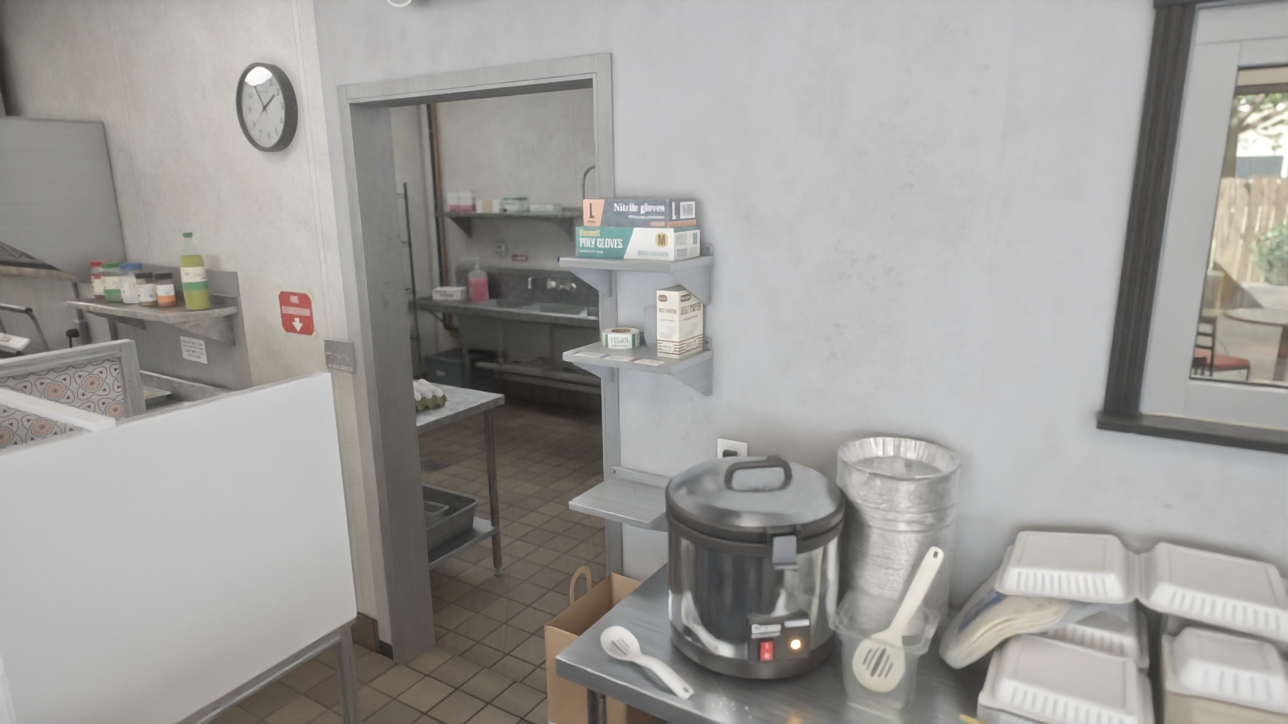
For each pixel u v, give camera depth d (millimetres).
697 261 1811
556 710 2024
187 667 1549
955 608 1739
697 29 1788
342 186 2572
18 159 3083
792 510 1418
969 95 1514
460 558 3777
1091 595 1352
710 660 1486
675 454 2066
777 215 1776
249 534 1637
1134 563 1445
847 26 1610
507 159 6177
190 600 1540
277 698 2758
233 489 1595
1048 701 1215
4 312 4320
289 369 2953
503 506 4387
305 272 2776
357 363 2722
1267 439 1324
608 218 1827
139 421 1422
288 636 1749
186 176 3063
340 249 2644
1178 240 1398
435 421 3088
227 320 3074
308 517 1762
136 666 1461
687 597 1497
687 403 2012
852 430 1784
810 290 1770
